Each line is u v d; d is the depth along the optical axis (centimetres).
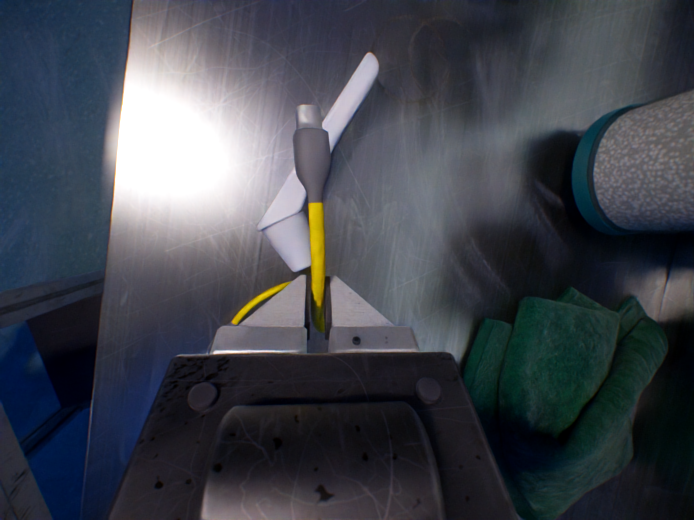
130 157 23.0
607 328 32.1
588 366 30.6
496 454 31.1
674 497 33.6
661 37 32.8
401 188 28.1
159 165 23.4
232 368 7.6
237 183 24.8
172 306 24.7
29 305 42.2
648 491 35.8
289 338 9.5
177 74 23.1
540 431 29.0
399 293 29.2
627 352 32.7
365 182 27.2
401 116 27.3
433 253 29.5
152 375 25.0
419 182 28.4
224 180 24.6
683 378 34.2
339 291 11.9
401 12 26.3
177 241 24.3
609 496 38.8
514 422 27.9
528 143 30.6
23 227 95.7
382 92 26.7
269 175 25.3
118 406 24.6
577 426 27.9
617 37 31.6
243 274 25.7
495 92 29.1
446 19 27.3
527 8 29.0
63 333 79.5
